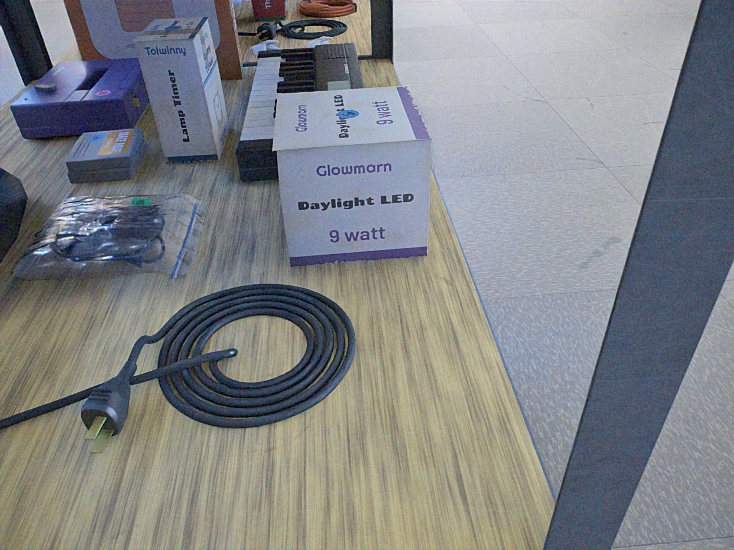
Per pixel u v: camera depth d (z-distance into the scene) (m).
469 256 0.757
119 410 0.366
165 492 0.339
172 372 0.399
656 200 0.152
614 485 0.232
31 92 0.759
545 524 0.315
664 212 0.154
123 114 0.740
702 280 0.170
